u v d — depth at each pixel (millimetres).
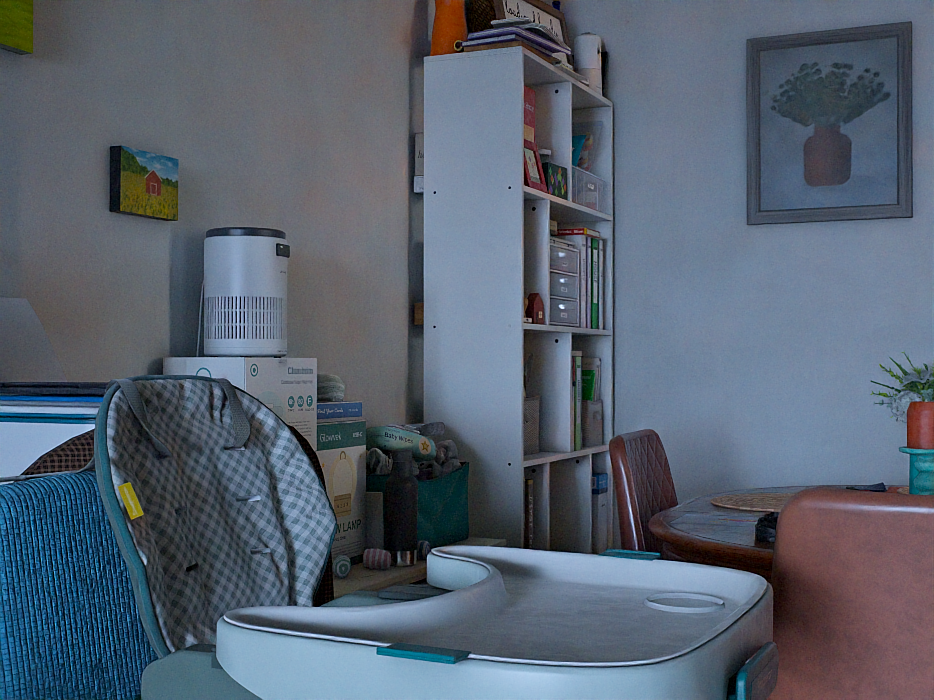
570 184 3773
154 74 2529
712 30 4044
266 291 2541
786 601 1600
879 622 1538
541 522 3596
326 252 3142
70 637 1246
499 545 3209
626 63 4164
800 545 1578
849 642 1558
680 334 4080
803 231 3918
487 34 3406
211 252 2547
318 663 987
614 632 1157
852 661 1558
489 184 3447
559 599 1311
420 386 3621
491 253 3443
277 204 2939
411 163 3572
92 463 1308
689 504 2822
